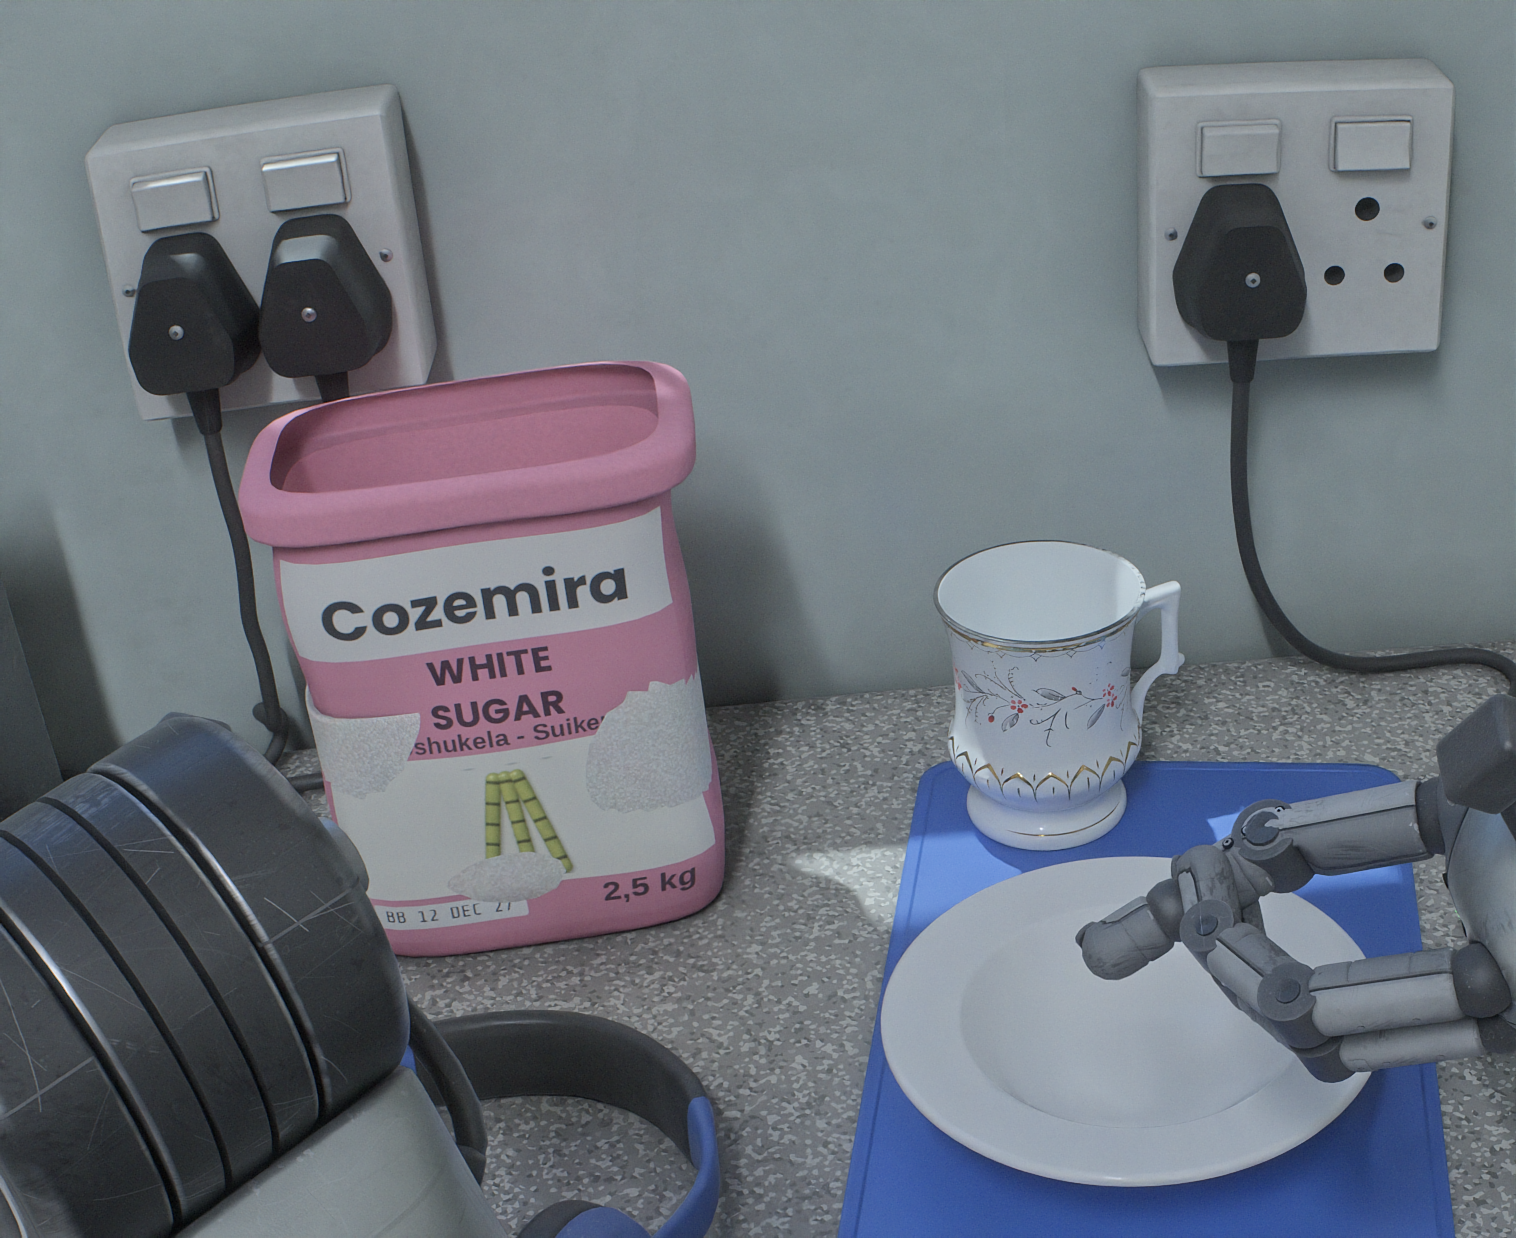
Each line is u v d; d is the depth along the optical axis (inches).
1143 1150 28.32
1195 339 35.60
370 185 31.67
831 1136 30.80
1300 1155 30.38
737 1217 29.55
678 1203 29.75
